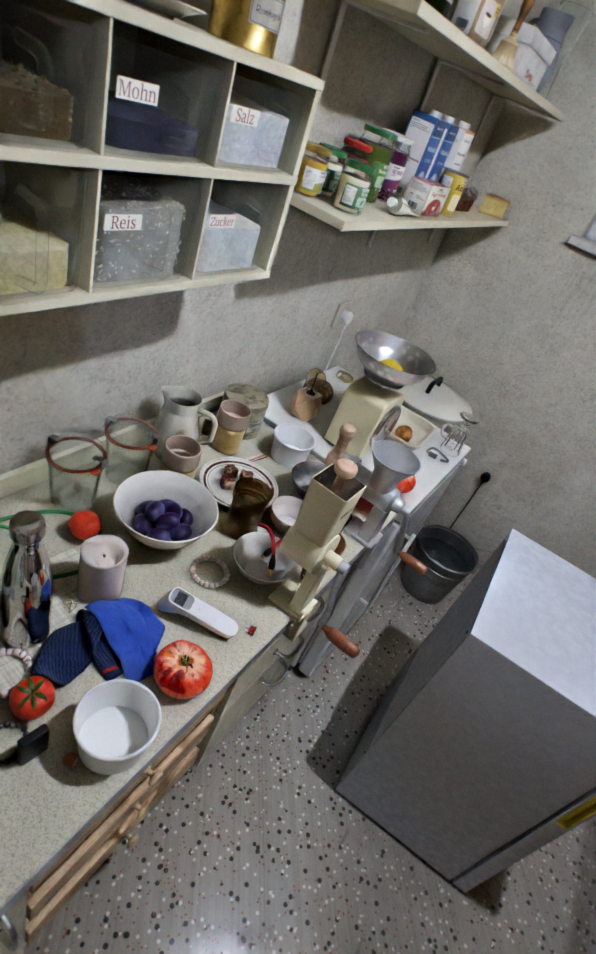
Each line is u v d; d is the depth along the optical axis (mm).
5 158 532
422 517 1833
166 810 1492
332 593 967
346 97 1194
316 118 1155
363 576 1582
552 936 1565
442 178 1493
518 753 1240
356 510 1361
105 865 1359
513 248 2070
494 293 2168
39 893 982
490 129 1939
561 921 1603
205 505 1106
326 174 1104
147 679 856
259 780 1630
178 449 1188
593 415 2136
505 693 1187
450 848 1506
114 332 1046
